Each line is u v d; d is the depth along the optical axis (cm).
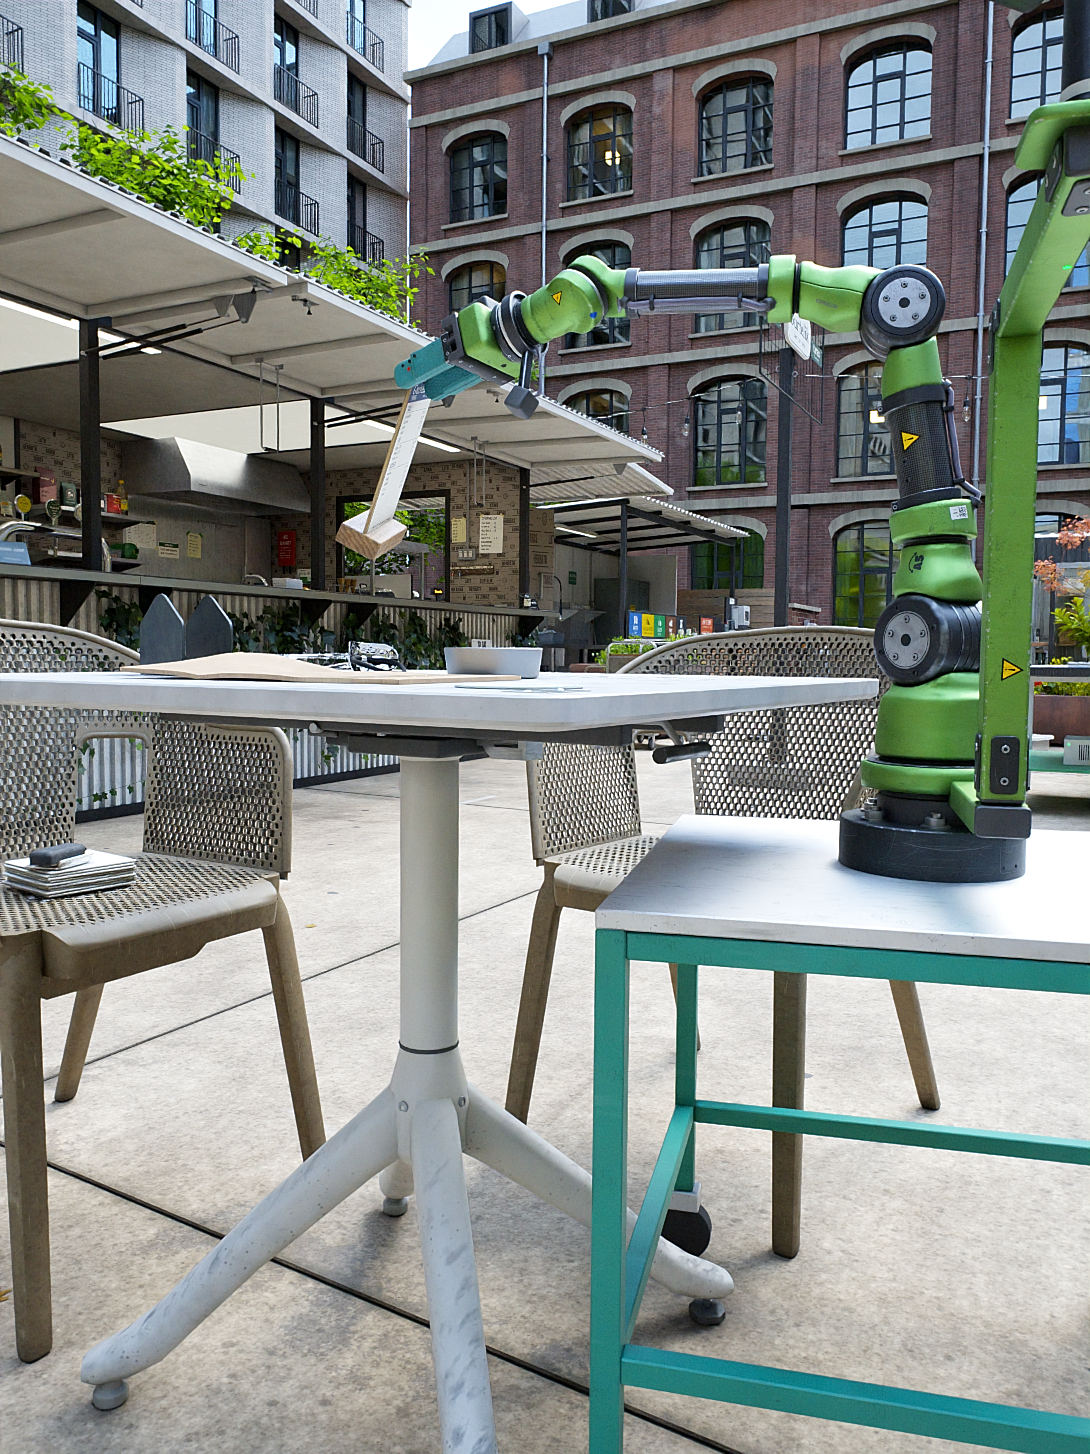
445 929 116.2
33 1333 119.7
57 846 145.8
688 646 206.3
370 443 828.3
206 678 94.5
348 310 473.6
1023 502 82.0
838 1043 220.9
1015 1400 115.0
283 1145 173.0
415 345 525.6
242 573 950.0
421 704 70.8
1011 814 83.0
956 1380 118.1
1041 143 55.8
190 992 250.1
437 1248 105.1
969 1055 214.9
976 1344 124.4
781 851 114.0
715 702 86.6
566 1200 121.8
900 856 100.2
